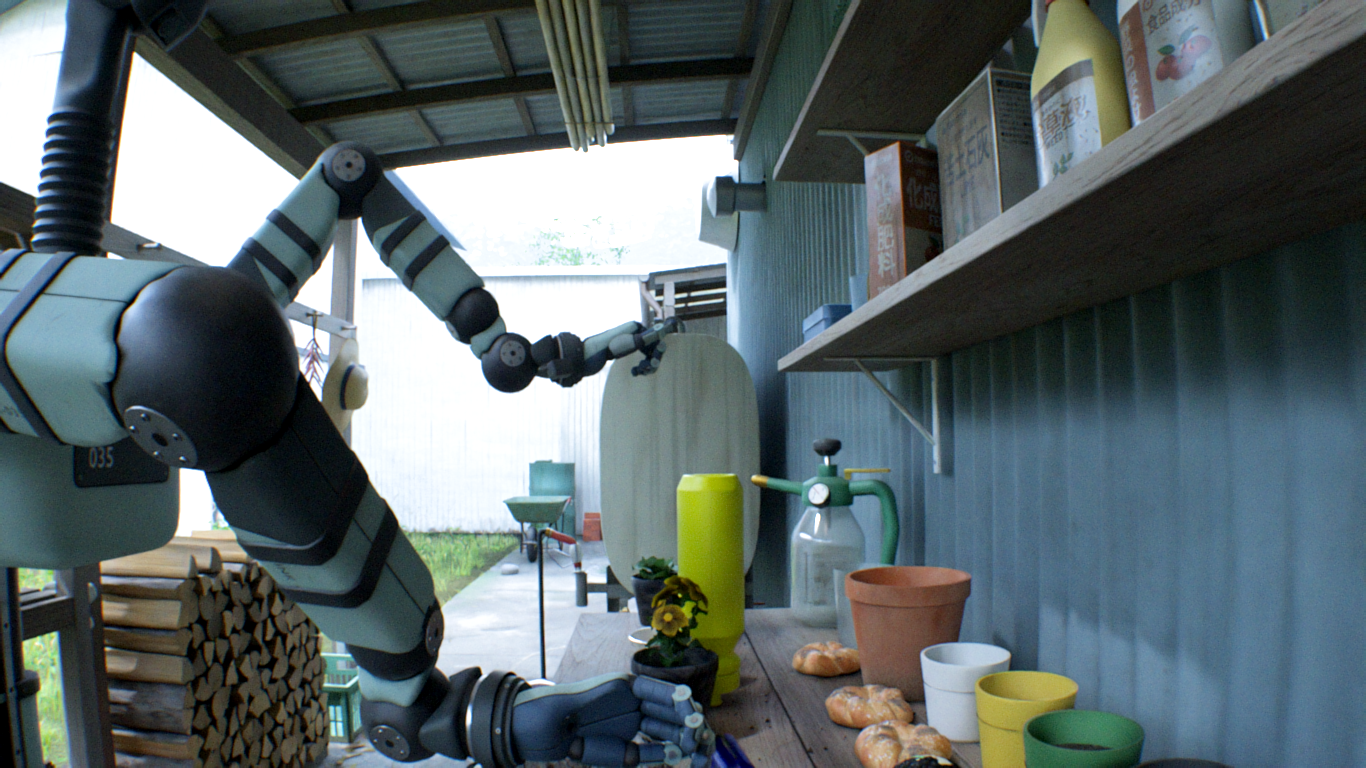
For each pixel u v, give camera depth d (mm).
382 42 2538
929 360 1210
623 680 510
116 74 590
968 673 701
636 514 2378
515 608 5347
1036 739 507
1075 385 763
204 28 2134
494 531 9776
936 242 809
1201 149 299
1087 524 747
